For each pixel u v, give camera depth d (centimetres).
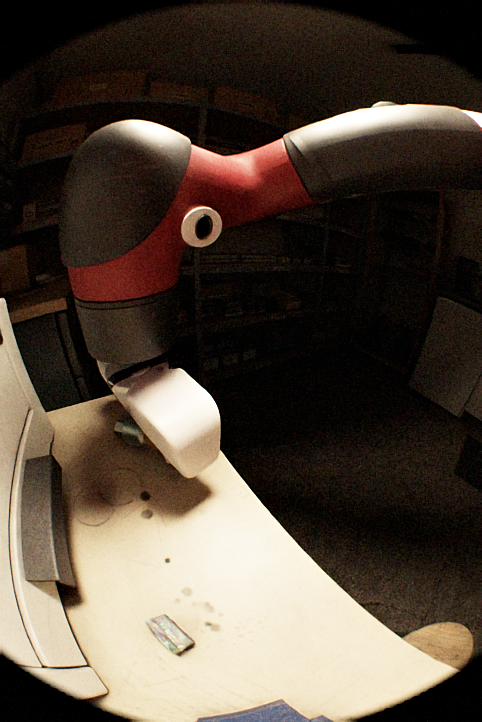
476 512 65.4
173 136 8.7
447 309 124.1
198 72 57.0
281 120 100.8
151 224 10.8
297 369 195.1
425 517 74.1
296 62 43.2
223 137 114.9
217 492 22.7
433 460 104.4
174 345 184.8
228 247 168.8
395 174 11.7
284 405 153.1
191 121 86.9
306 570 14.9
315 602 11.9
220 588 13.5
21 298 35.8
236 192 16.2
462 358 121.7
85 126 50.8
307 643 8.2
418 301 191.0
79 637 5.5
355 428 133.5
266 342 199.5
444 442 115.6
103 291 12.4
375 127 8.9
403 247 182.1
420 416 140.6
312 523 81.8
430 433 124.5
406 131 7.8
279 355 190.0
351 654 6.1
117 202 9.0
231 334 190.0
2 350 16.1
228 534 18.4
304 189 16.6
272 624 10.3
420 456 108.7
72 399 39.0
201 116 71.5
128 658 5.3
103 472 23.0
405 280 196.4
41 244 96.9
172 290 16.0
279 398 159.6
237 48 32.4
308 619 10.4
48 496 13.2
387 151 10.0
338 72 44.9
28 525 10.2
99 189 8.3
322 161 13.3
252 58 43.0
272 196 18.1
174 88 56.7
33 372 32.2
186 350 192.8
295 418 142.0
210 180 12.9
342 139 11.0
